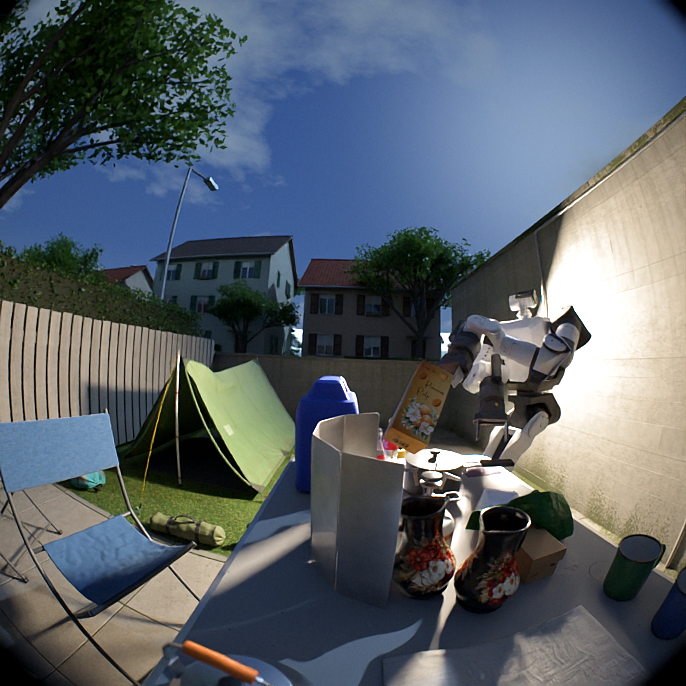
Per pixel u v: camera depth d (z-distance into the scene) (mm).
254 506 1586
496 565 232
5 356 871
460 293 3893
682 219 563
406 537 305
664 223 694
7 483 279
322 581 318
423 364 660
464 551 375
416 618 232
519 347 716
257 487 1727
